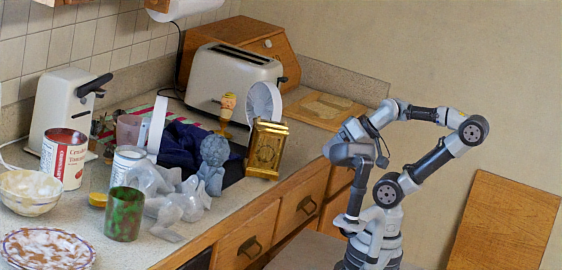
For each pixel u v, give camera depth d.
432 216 3.549
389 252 2.485
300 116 3.218
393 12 3.438
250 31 3.395
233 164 2.745
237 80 3.000
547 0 3.225
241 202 2.522
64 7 2.622
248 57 3.054
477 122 2.356
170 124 2.761
